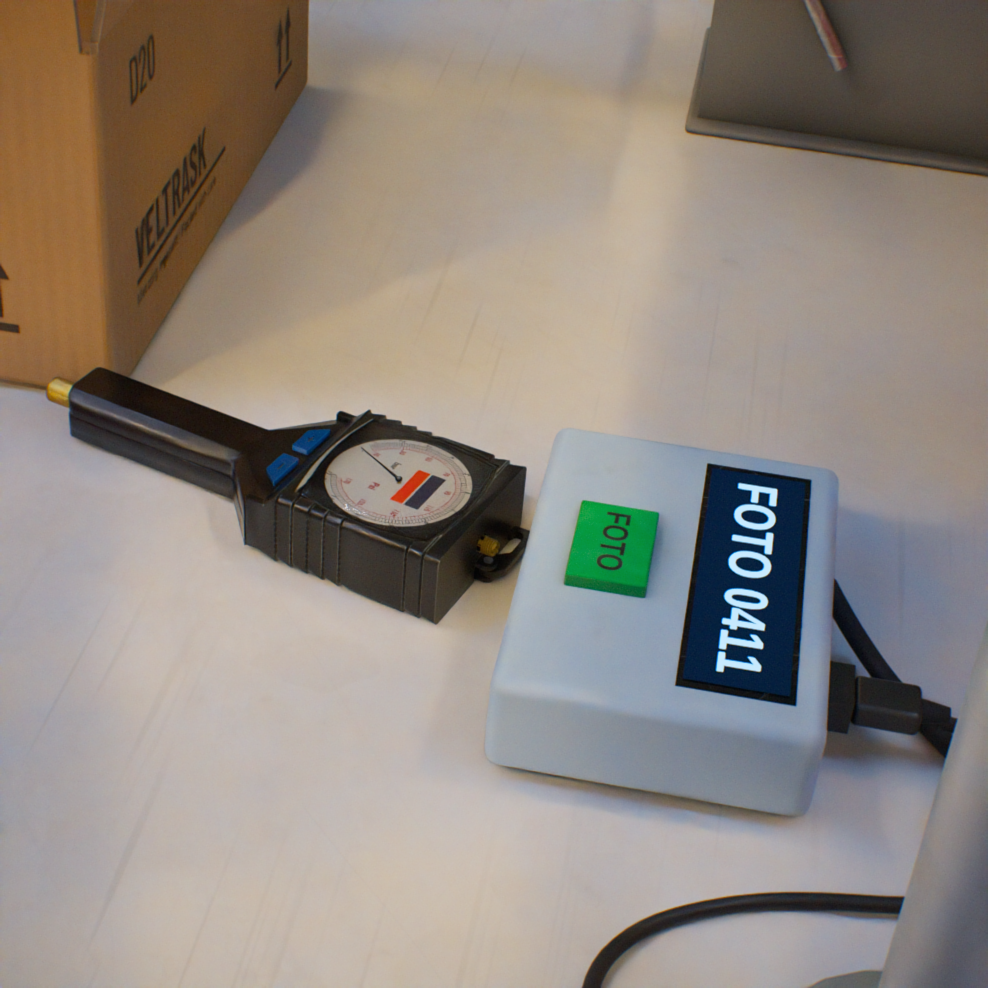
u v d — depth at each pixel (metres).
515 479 0.668
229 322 0.788
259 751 0.593
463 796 0.584
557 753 0.579
